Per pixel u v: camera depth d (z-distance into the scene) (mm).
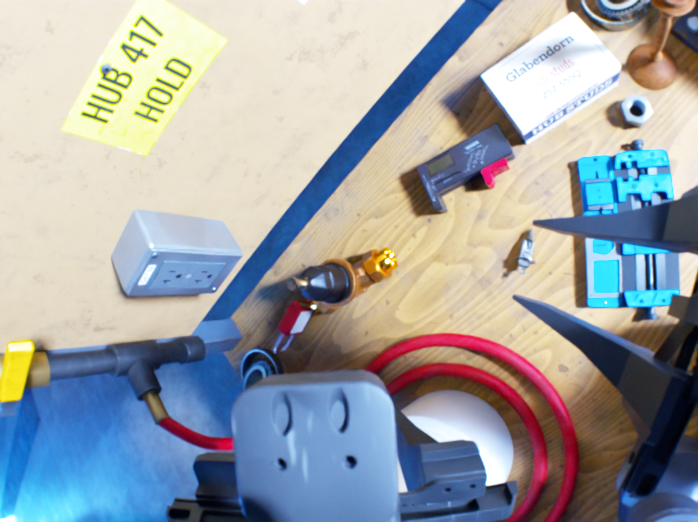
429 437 201
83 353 378
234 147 347
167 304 470
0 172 219
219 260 374
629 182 336
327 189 1612
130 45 218
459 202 458
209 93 286
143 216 324
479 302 442
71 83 212
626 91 348
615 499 334
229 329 634
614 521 331
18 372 255
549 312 154
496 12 429
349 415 107
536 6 400
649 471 129
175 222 351
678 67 312
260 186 410
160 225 332
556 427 382
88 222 305
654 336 331
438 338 452
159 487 2281
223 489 177
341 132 418
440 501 163
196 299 502
